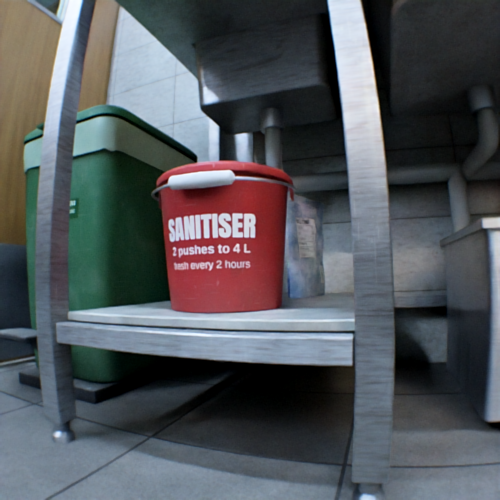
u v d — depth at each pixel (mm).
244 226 471
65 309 490
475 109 598
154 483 375
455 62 523
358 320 325
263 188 484
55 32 1034
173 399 697
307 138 1038
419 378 758
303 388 758
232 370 936
